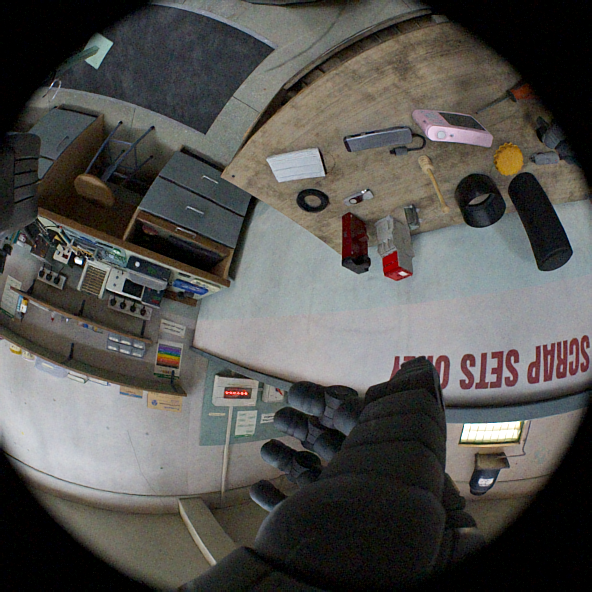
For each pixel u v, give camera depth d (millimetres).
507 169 119
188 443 1167
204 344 1171
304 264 664
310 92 152
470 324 251
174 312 1318
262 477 1512
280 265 771
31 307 520
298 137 225
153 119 640
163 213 786
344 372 434
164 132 751
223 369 1493
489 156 130
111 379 794
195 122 722
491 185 152
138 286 1022
